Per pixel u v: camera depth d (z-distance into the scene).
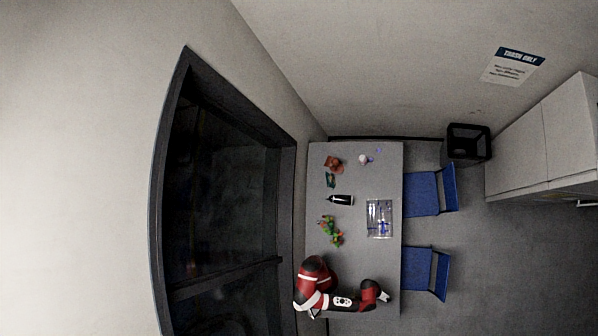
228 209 2.562
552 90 1.264
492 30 0.852
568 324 2.700
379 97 1.633
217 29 0.573
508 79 1.247
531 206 2.630
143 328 0.412
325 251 1.864
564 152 1.213
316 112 1.853
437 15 0.806
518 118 1.792
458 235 2.624
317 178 1.843
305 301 1.101
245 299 2.605
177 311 2.591
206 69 0.593
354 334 2.643
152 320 0.456
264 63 0.999
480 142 2.163
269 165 1.552
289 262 1.579
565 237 2.653
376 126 2.210
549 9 0.613
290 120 1.460
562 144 1.224
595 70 0.910
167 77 0.433
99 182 0.275
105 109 0.235
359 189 1.852
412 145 2.580
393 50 1.086
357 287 1.879
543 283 2.668
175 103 0.498
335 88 1.483
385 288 1.883
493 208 2.621
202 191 2.544
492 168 2.348
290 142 1.480
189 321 2.506
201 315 2.601
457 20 0.824
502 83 1.304
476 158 1.995
